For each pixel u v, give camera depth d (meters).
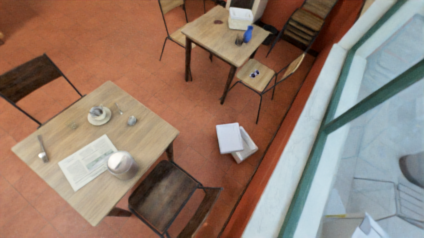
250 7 2.622
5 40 2.305
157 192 1.313
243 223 1.211
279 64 2.920
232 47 1.783
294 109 2.050
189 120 2.165
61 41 2.443
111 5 2.984
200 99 2.338
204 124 2.171
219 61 2.732
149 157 1.141
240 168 1.978
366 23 1.796
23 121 1.849
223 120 2.240
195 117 2.198
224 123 2.221
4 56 2.187
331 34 2.795
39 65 1.287
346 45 2.019
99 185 1.018
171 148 1.465
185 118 2.170
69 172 1.020
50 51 2.333
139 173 1.085
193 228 0.954
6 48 2.248
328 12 2.448
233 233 1.274
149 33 2.794
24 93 1.279
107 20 2.791
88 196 0.984
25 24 2.489
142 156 1.136
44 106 1.962
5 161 1.649
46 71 1.333
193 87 2.414
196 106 2.276
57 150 1.072
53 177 1.001
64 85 2.126
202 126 2.154
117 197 1.004
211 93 2.413
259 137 2.204
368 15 1.747
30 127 1.831
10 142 1.733
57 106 1.986
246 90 2.536
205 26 1.880
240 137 1.948
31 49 2.301
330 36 2.821
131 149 1.146
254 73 2.034
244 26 1.913
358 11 2.011
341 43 2.033
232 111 2.326
